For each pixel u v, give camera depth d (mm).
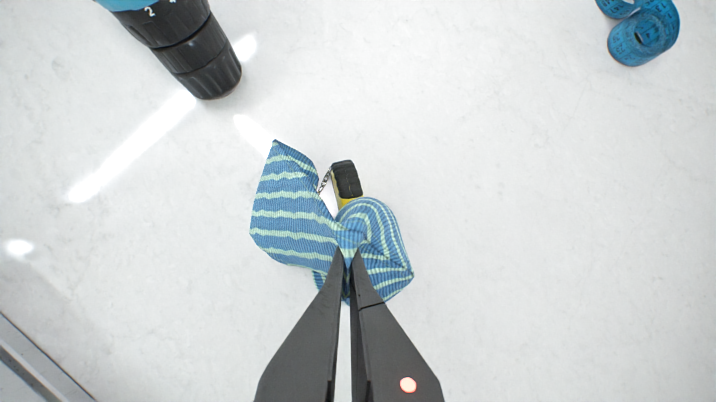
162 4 169
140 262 231
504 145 266
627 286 272
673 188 281
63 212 227
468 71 266
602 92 278
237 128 243
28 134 227
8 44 229
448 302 254
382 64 258
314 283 244
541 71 273
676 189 281
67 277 226
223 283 237
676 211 280
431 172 258
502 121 267
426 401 97
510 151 266
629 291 272
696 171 284
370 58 257
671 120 284
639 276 273
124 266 230
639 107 281
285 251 202
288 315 241
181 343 232
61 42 233
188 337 232
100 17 237
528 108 270
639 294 273
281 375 101
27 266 223
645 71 284
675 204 280
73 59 233
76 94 232
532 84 271
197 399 231
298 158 243
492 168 264
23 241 224
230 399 233
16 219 224
